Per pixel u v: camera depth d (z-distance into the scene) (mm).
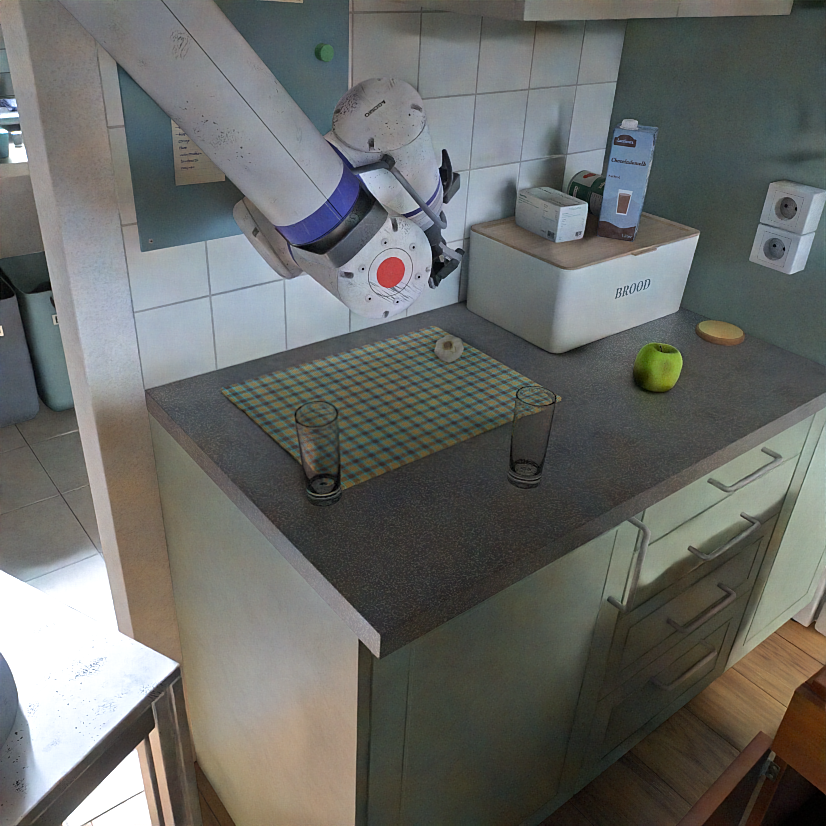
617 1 1049
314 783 1133
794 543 1735
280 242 824
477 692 1108
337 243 699
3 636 815
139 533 1353
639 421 1228
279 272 873
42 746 710
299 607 988
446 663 1020
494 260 1450
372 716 964
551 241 1438
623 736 1577
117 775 1665
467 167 1449
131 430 1257
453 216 1479
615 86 1602
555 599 1135
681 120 1515
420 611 862
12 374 2675
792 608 1956
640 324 1535
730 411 1268
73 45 976
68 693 759
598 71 1553
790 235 1363
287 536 956
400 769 1065
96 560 2215
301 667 1042
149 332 1195
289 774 1213
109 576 1458
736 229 1490
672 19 1472
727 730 1836
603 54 1541
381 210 708
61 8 951
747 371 1392
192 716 1611
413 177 883
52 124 999
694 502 1296
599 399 1280
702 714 1871
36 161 1054
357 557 931
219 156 655
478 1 1010
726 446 1180
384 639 838
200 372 1281
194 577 1315
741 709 1889
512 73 1419
